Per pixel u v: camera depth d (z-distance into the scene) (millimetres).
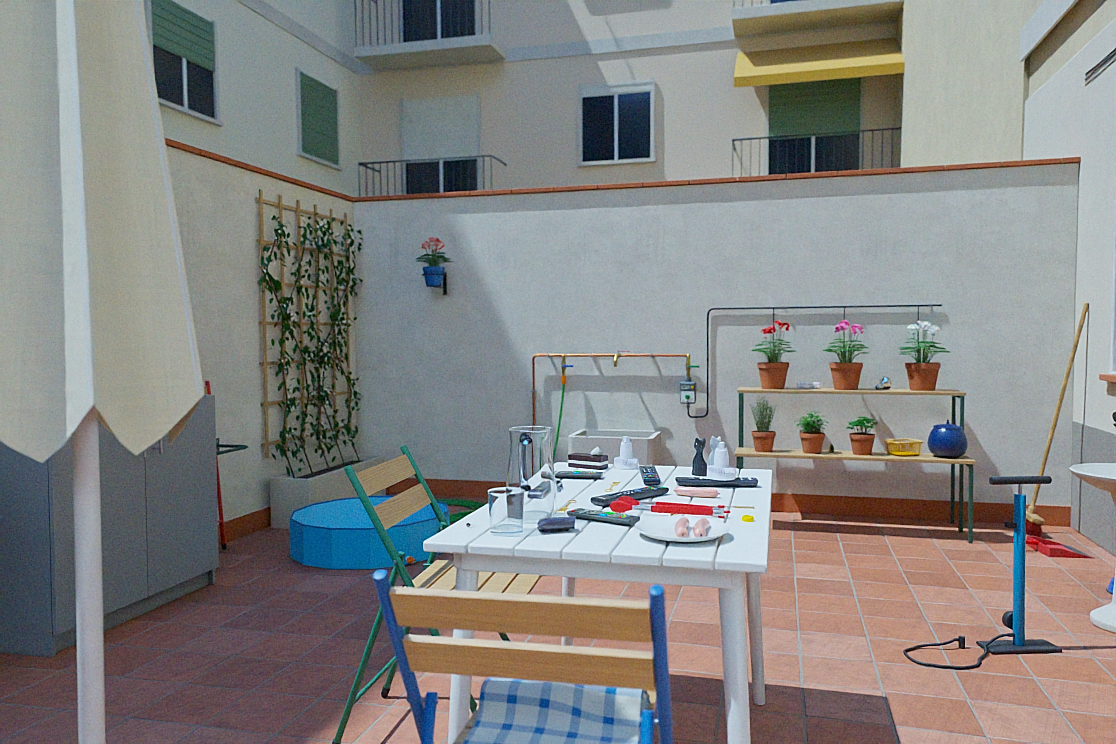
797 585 3867
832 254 5272
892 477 5244
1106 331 4484
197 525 3799
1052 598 3683
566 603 1210
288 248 5190
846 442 5303
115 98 1367
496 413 5889
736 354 5450
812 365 5333
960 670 2913
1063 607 3565
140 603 3533
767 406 4939
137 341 1373
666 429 5589
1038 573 4055
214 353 4622
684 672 2890
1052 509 5020
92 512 1418
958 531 4873
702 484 2349
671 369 5562
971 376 5104
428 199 5945
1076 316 4930
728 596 1661
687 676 2856
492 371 5882
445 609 1263
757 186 5369
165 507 3603
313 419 5598
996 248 5038
